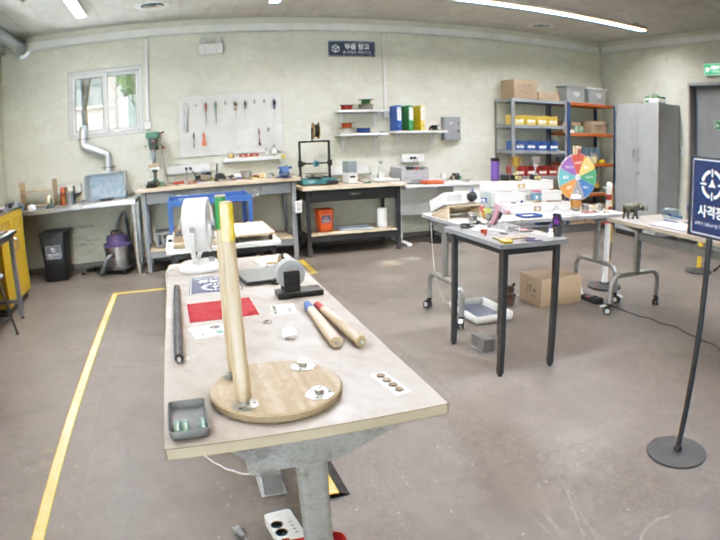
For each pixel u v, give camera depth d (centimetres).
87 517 179.8
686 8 495.7
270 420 112.0
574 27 670.8
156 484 206.0
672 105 640.7
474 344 346.5
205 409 114.8
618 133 711.3
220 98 617.3
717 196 183.7
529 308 423.1
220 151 630.9
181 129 610.5
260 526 183.4
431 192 712.5
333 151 676.9
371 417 114.7
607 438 230.7
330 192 622.4
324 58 648.0
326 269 570.5
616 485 195.4
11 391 282.4
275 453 111.9
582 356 325.1
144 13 526.9
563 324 383.6
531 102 721.5
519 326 383.8
